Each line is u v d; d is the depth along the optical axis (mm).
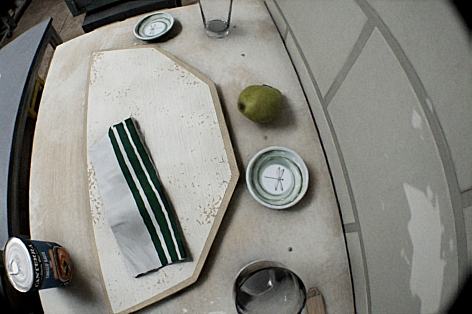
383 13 178
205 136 392
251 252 347
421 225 176
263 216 366
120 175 357
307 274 334
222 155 381
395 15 162
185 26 503
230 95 437
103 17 733
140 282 313
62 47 504
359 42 240
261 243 352
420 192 179
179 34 493
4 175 411
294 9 393
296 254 345
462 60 101
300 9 369
